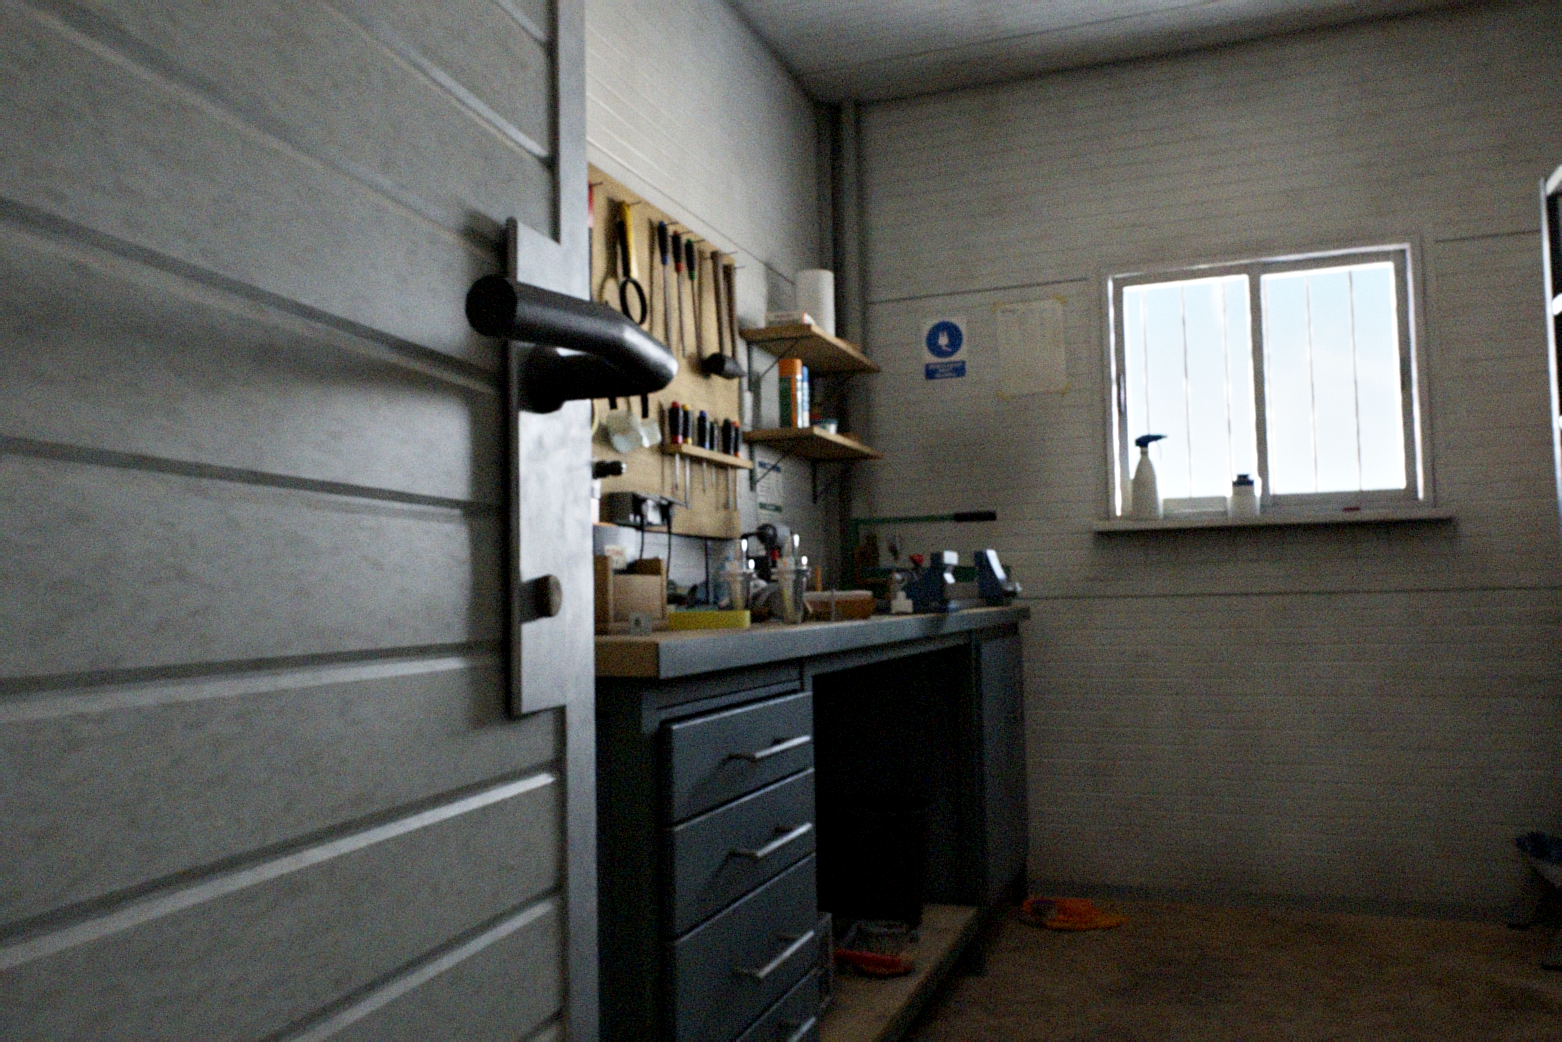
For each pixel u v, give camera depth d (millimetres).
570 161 521
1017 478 3855
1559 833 3272
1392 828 3445
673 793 1353
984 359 3909
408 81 404
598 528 1567
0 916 246
